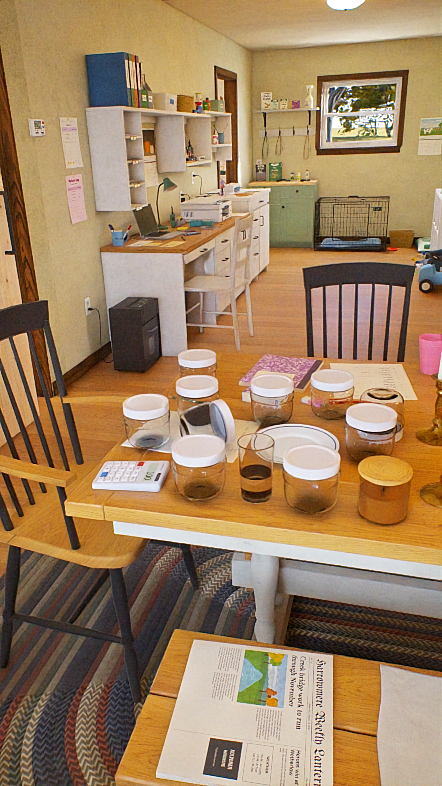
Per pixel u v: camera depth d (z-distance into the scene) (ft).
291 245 27.825
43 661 5.960
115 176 13.077
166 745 3.415
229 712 3.604
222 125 21.619
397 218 27.363
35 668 5.891
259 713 3.591
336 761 3.333
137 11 14.901
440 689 3.726
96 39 13.012
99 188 13.270
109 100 12.732
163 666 3.959
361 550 3.546
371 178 27.031
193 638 4.169
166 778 3.270
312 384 4.935
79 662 5.932
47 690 5.649
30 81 10.801
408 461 4.332
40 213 11.366
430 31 23.190
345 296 19.083
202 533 4.049
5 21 10.036
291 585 5.630
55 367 6.185
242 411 5.219
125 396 6.166
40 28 11.001
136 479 4.112
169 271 13.559
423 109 25.547
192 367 5.427
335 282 7.702
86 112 12.735
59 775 4.904
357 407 4.385
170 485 4.134
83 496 4.043
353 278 7.684
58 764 4.986
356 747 3.404
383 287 20.017
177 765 3.305
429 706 3.619
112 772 4.904
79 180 12.685
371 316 7.752
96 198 13.372
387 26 21.641
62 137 11.932
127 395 6.189
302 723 3.522
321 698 3.671
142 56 15.356
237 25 20.218
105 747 5.103
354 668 3.896
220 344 15.031
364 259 24.610
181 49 18.016
